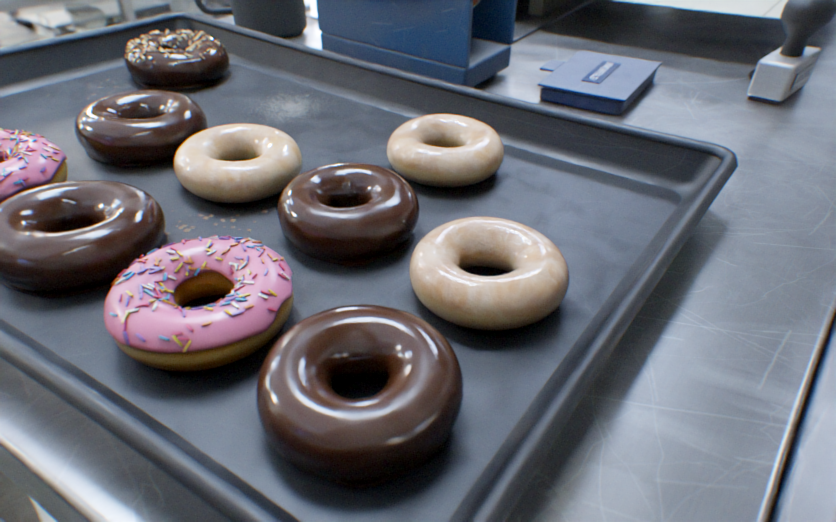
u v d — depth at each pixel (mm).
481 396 305
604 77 619
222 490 228
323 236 377
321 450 251
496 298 325
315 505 258
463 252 369
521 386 310
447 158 453
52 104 582
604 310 356
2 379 318
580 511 260
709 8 696
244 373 316
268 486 265
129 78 641
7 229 362
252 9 740
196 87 628
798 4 573
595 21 835
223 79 648
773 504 283
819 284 385
